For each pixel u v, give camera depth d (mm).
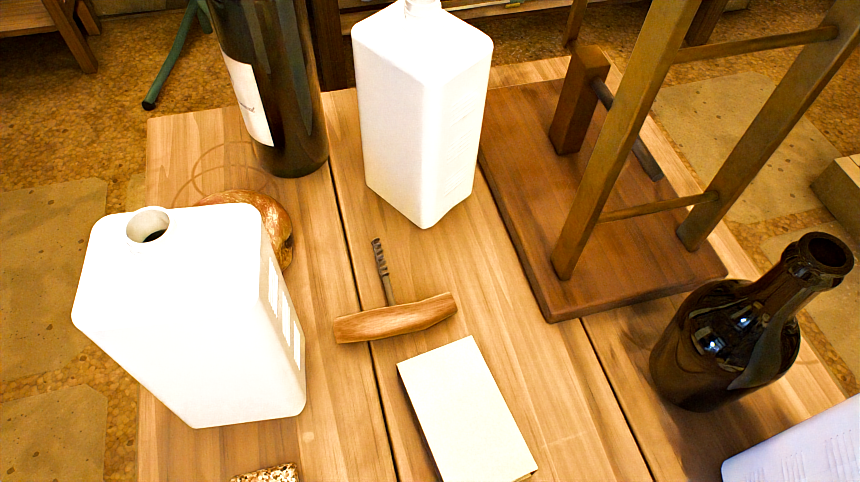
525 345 465
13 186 1558
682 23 270
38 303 1355
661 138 608
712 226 464
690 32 1993
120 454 1165
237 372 341
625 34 2043
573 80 496
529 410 434
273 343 327
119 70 1847
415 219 522
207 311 278
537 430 426
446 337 467
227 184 554
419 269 504
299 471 404
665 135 1751
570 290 471
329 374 446
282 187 553
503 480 384
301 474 403
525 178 541
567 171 547
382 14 420
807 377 456
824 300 1425
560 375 451
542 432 425
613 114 340
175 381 339
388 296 473
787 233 1545
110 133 1684
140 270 278
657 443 423
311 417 426
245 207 314
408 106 416
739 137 1753
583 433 425
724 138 1748
